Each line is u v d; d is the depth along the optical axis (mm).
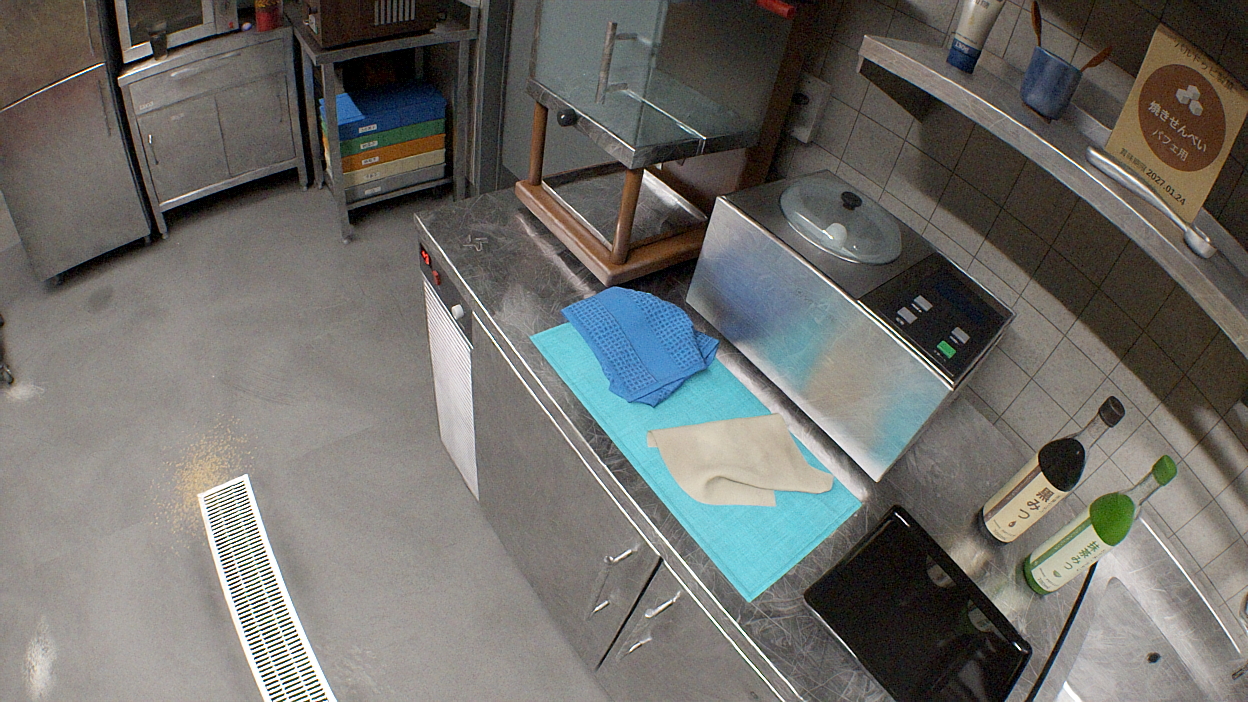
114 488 1216
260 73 1846
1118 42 481
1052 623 574
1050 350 738
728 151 936
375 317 1881
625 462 692
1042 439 785
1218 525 499
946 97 521
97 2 1140
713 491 676
